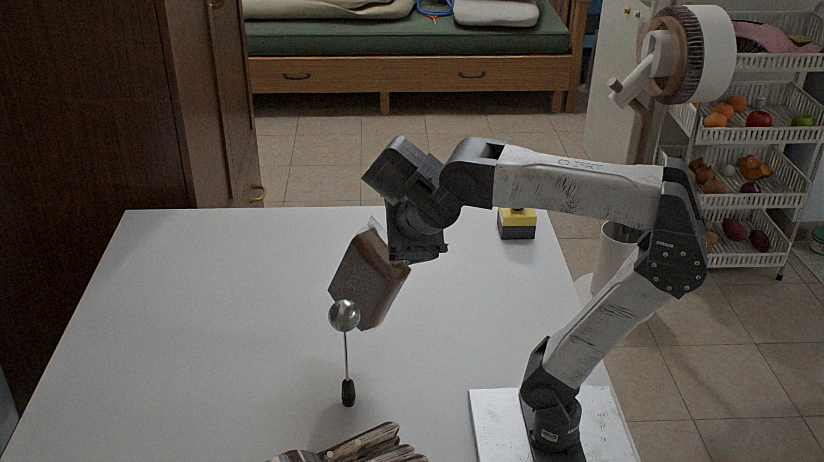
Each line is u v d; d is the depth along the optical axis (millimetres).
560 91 3843
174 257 1498
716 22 2058
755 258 2660
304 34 3638
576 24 3665
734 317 2548
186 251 1516
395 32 3663
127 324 1328
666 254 838
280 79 3715
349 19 3807
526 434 1107
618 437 1104
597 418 1134
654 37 2133
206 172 1860
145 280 1435
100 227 1738
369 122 3793
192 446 1103
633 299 904
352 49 3682
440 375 1231
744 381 2295
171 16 1528
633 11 2702
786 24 2558
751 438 2108
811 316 2556
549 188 865
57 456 1085
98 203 1705
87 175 1667
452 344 1293
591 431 1113
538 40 3702
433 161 938
